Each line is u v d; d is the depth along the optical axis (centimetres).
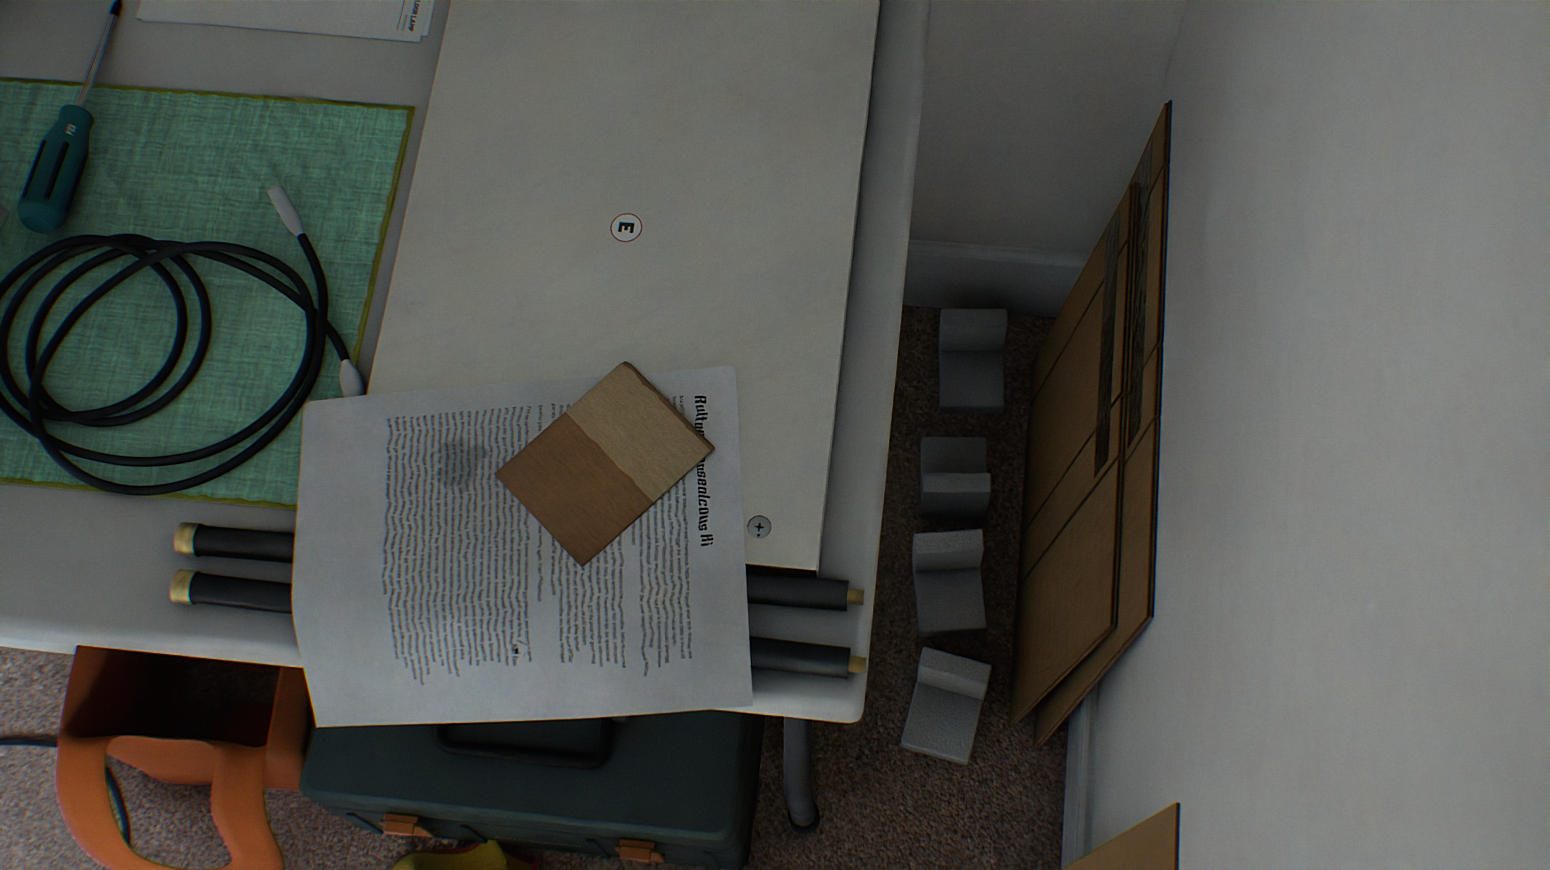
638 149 117.4
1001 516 184.0
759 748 173.0
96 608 109.0
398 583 106.5
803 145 116.9
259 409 113.4
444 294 114.1
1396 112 68.3
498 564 106.7
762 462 108.7
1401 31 68.6
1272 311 91.1
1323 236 80.0
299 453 112.1
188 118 121.9
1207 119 122.0
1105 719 155.5
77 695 159.4
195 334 115.6
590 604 105.4
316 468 110.1
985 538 183.2
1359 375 70.7
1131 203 152.6
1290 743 77.9
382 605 106.1
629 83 119.4
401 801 156.9
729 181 116.2
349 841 174.7
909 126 119.0
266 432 112.1
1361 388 70.2
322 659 107.1
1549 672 46.5
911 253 182.3
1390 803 60.8
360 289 116.2
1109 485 145.2
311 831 175.3
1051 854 170.9
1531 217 51.1
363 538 107.8
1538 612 47.7
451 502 108.6
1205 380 112.6
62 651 182.5
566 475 108.6
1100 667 143.6
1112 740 148.5
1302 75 88.3
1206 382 112.1
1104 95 153.8
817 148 116.8
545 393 111.1
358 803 158.1
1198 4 132.4
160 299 116.7
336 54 123.3
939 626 177.7
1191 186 127.6
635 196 116.1
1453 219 59.1
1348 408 72.2
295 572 107.2
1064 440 166.3
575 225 115.5
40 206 115.8
